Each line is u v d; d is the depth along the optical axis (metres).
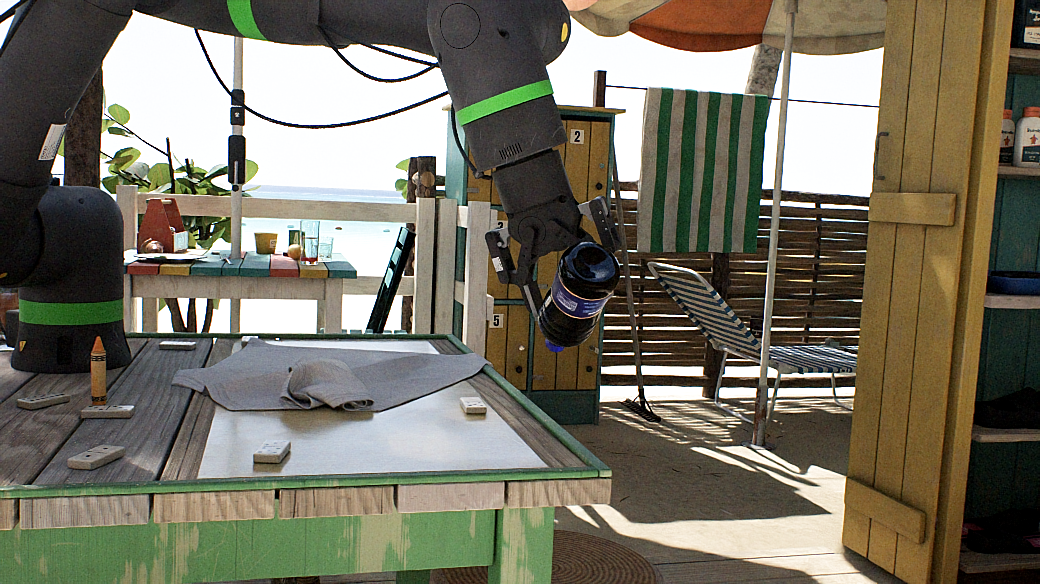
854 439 2.642
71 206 1.221
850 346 4.780
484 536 0.924
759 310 4.825
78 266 1.238
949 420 2.347
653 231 4.529
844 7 4.116
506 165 0.937
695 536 2.788
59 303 1.240
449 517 0.912
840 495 3.245
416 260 3.937
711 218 4.614
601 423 4.132
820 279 4.913
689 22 4.355
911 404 2.418
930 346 2.354
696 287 4.113
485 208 3.291
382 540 0.898
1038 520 2.675
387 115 1.045
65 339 1.253
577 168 3.937
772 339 4.867
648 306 4.642
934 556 2.392
